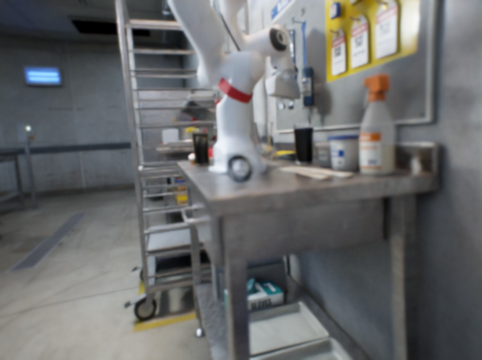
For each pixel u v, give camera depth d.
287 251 0.725
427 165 0.729
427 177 0.710
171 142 3.141
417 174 0.723
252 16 1.905
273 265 1.401
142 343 1.533
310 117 1.265
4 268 2.641
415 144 0.758
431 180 0.714
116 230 3.497
